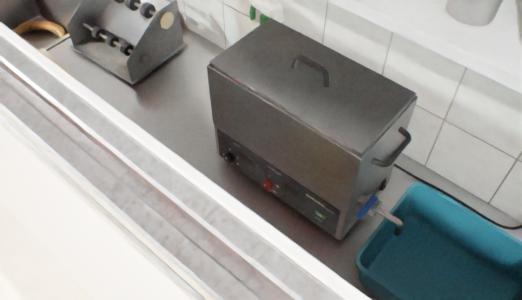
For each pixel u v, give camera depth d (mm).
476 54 633
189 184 203
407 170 1061
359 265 820
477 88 858
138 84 1224
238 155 991
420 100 963
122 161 214
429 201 936
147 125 1136
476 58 630
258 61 863
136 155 212
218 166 1062
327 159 794
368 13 703
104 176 205
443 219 936
